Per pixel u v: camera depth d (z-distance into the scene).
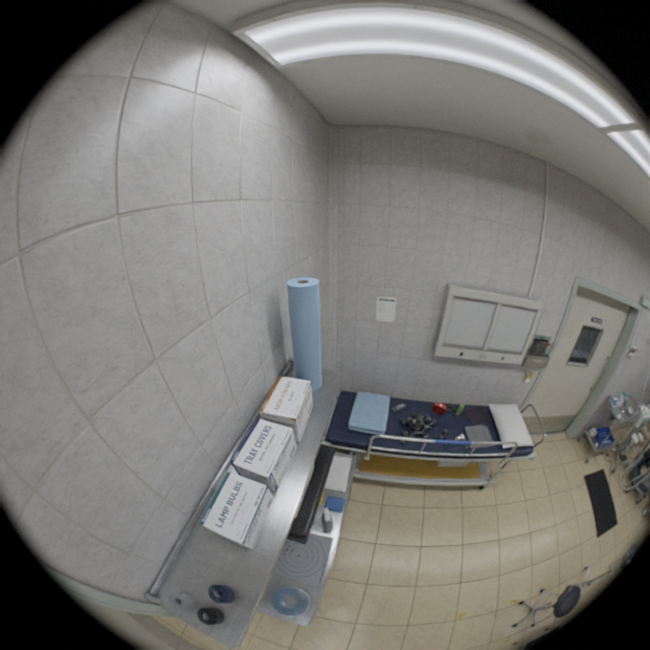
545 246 1.210
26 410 0.095
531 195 1.083
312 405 0.928
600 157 0.379
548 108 0.341
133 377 0.337
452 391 2.006
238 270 0.664
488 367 1.798
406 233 1.496
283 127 0.706
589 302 1.340
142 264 0.336
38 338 0.136
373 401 1.911
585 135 0.324
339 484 1.268
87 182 0.167
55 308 0.167
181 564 0.306
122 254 0.287
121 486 0.258
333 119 1.106
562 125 0.389
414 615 0.710
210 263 0.537
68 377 0.192
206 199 0.466
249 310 0.758
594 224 0.928
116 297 0.289
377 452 1.608
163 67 0.159
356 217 1.527
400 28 0.214
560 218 1.062
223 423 0.649
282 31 0.240
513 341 1.556
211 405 0.592
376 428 1.661
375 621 0.714
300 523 0.775
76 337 0.211
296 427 0.731
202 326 0.541
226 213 0.554
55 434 0.144
